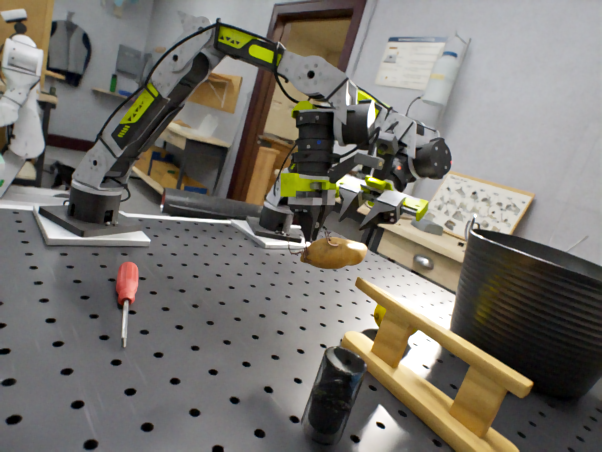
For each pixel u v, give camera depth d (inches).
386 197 25.84
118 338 19.19
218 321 23.44
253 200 161.65
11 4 110.57
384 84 95.91
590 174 63.91
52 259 24.99
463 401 18.96
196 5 177.79
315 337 24.95
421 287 42.47
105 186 30.12
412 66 90.22
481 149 77.43
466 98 80.33
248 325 24.00
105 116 225.39
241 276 31.13
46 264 24.16
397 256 67.45
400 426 18.84
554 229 67.28
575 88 66.16
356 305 32.14
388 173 26.58
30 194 90.99
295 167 39.63
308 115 22.04
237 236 41.27
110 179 31.74
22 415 13.60
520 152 72.04
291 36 281.50
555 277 23.99
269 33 132.92
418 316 21.15
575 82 66.21
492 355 27.33
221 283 28.78
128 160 29.81
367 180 26.84
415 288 41.48
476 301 28.36
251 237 41.60
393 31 95.01
